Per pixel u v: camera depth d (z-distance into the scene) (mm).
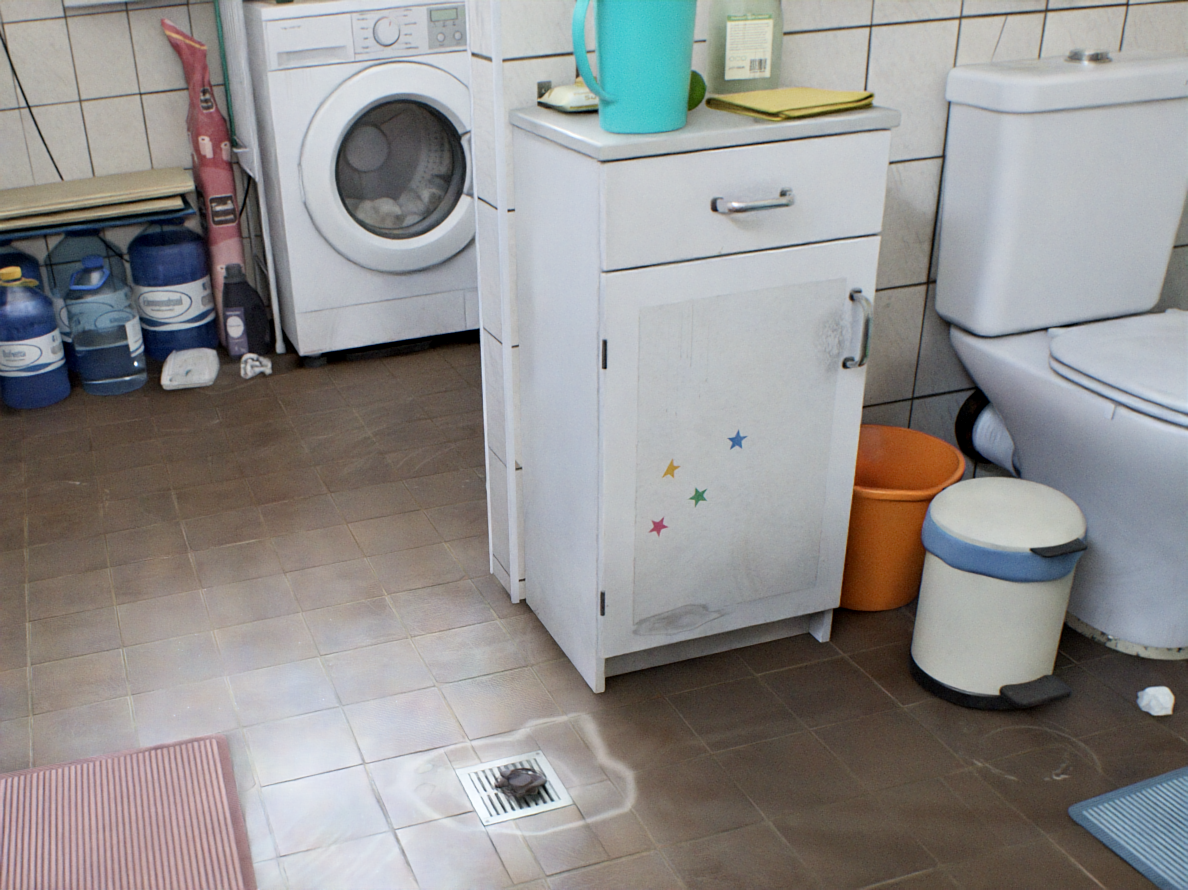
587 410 1696
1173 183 1899
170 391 3186
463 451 2726
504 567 2159
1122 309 1996
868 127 1554
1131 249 1939
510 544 2091
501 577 2189
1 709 1961
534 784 1692
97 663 2062
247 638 2101
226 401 3095
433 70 2950
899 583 2005
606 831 1621
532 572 2076
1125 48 1970
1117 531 1846
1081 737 1723
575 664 1954
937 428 2224
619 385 1634
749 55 1712
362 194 3414
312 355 3261
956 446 2255
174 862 1615
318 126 2940
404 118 3346
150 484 2683
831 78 1859
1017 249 1879
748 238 1586
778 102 1591
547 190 1677
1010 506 1692
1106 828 1552
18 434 2997
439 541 2363
